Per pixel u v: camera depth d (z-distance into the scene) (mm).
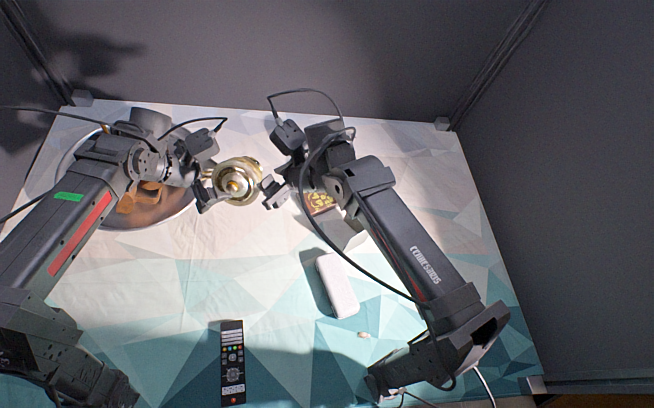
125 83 942
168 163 559
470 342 330
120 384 544
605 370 603
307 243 853
